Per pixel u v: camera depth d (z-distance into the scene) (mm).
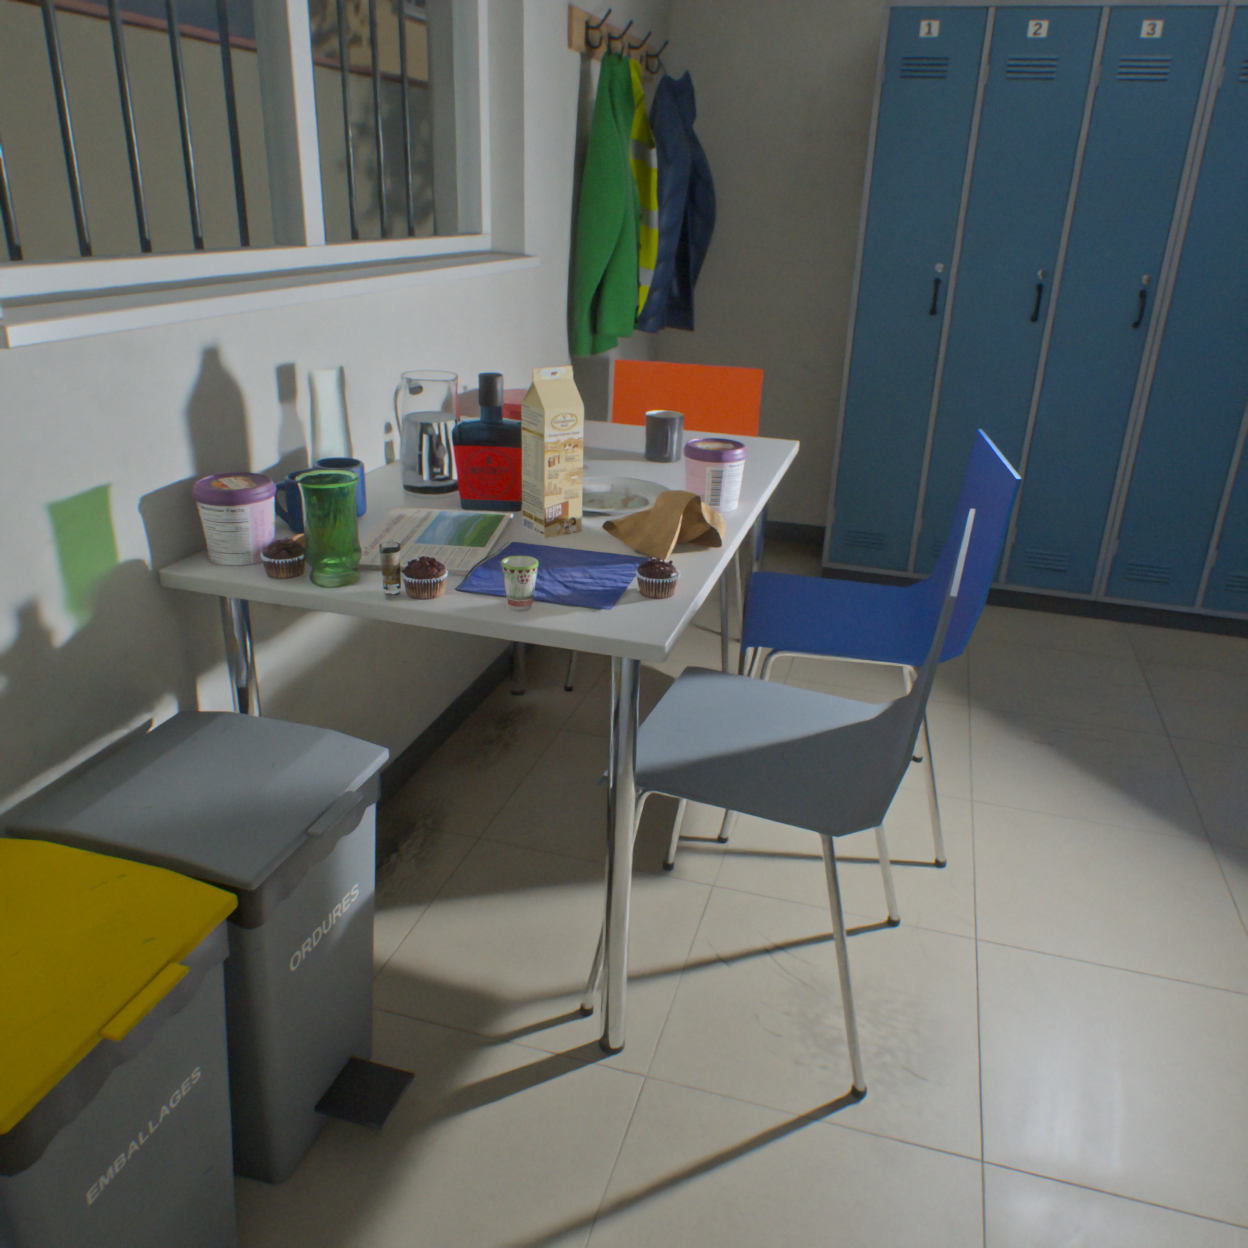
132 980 1006
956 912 1998
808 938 1912
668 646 1314
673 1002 1748
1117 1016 1757
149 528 1453
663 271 3297
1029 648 3203
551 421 1611
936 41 2971
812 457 3953
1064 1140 1519
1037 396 3237
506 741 2546
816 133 3550
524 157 2524
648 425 2149
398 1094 1465
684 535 1658
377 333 1973
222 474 1536
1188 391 3116
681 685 1833
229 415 1586
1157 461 3209
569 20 2663
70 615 1336
